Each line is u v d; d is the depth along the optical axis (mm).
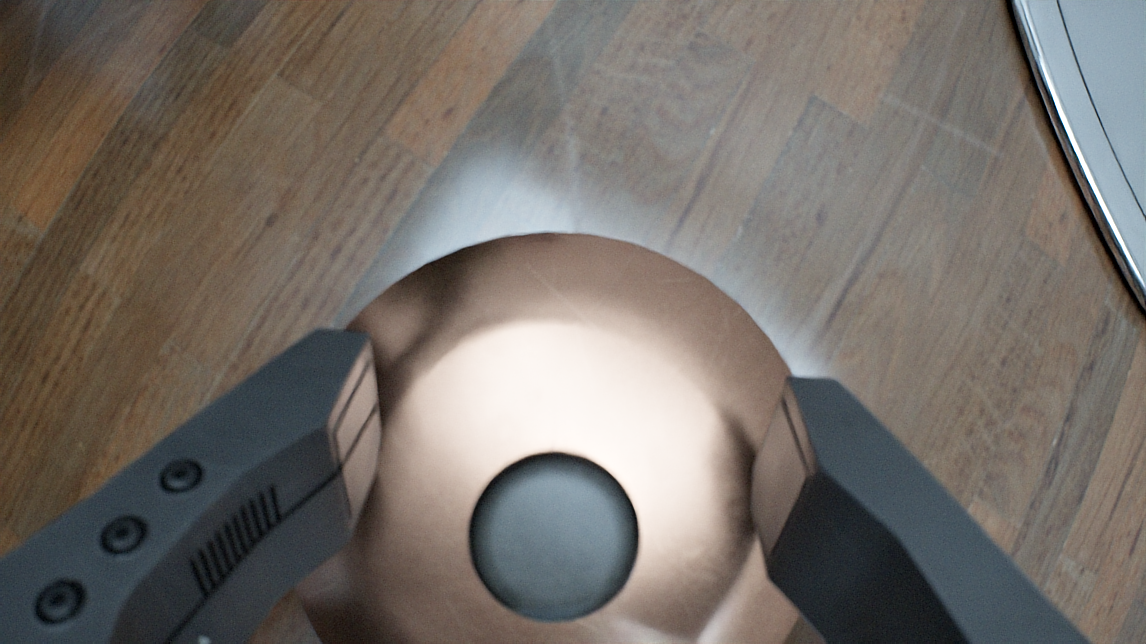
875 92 140
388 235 130
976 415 128
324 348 91
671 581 103
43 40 135
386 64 136
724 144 136
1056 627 59
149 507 62
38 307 124
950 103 140
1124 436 129
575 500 82
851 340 130
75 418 121
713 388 110
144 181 130
